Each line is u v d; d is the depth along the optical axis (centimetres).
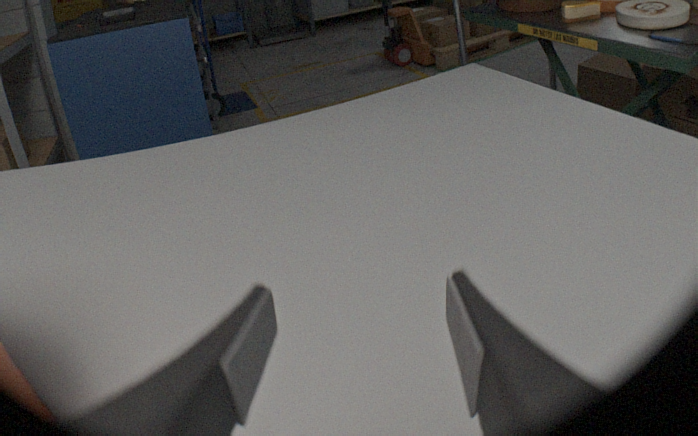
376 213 58.3
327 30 502.4
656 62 72.5
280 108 291.9
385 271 45.6
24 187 71.3
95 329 36.6
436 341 32.8
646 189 44.6
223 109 284.8
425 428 22.3
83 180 75.2
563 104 78.3
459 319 6.6
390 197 61.7
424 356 31.2
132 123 124.5
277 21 541.8
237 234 57.2
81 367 30.0
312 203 63.4
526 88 90.5
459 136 76.4
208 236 57.0
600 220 42.9
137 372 30.8
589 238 40.6
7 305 37.6
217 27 465.7
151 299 43.2
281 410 26.6
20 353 29.7
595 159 56.6
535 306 33.4
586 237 41.0
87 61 118.8
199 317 40.3
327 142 83.7
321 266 48.4
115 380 29.1
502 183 58.5
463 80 103.3
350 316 38.9
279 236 55.9
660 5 89.5
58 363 29.8
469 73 107.1
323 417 25.4
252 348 6.7
